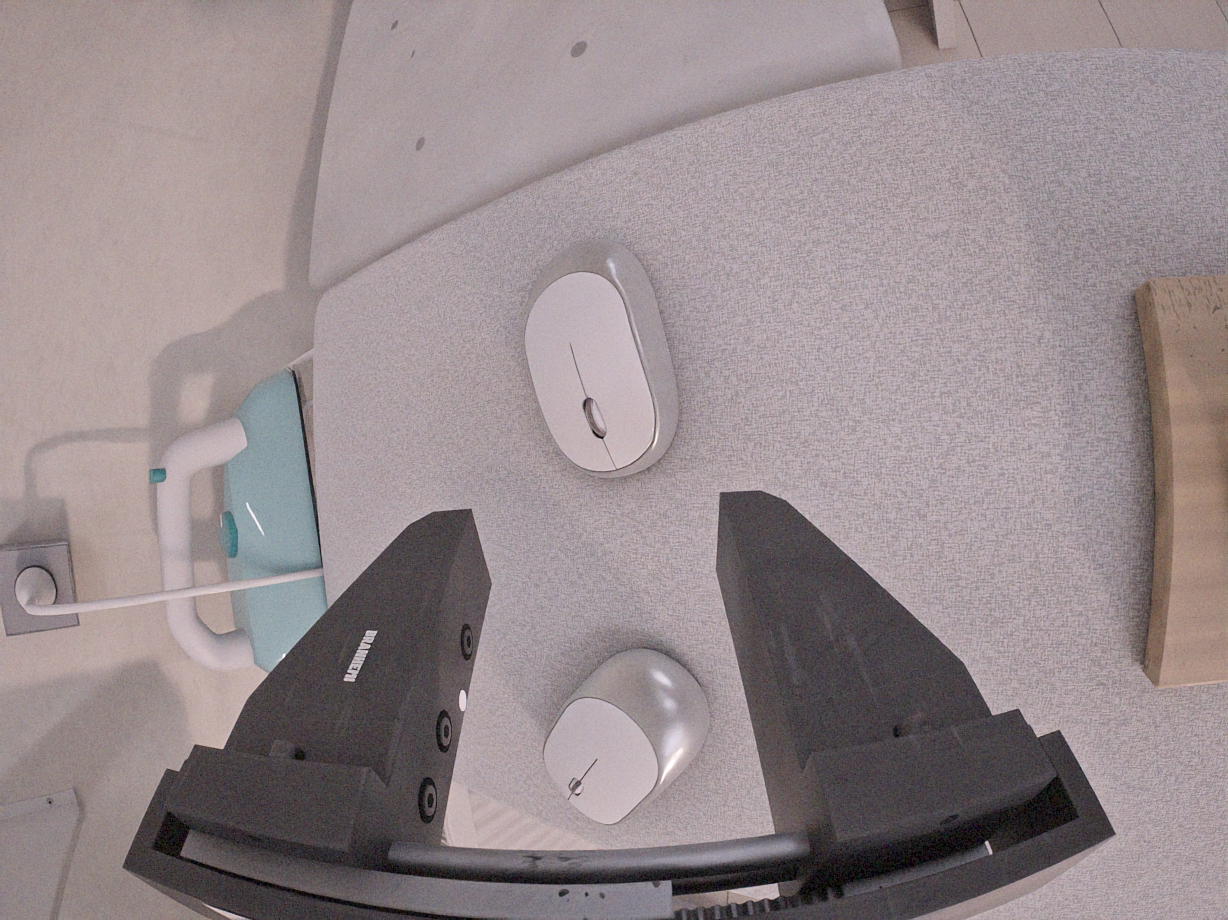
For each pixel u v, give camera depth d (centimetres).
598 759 21.7
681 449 22.3
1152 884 10.9
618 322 20.4
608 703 21.4
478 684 30.1
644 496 23.3
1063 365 14.2
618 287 20.4
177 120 39.5
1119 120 11.7
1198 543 10.7
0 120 22.2
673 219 21.9
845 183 17.9
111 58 30.6
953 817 5.3
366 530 35.9
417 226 37.3
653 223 22.5
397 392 33.0
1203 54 8.8
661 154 22.0
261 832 5.2
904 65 85.5
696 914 6.3
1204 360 10.3
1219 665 9.9
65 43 25.3
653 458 21.7
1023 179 14.2
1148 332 11.8
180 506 34.5
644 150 22.5
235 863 5.2
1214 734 10.5
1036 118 13.5
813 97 18.1
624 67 26.1
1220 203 10.0
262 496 39.5
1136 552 12.9
